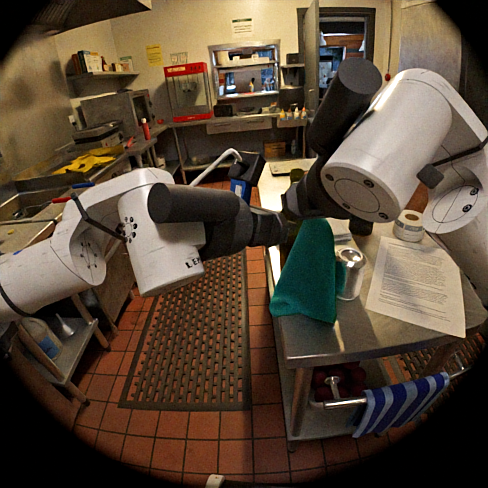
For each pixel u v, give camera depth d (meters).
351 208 0.198
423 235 0.701
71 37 2.203
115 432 0.990
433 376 0.428
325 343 0.453
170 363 1.311
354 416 0.513
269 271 1.510
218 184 3.545
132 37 3.085
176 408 1.097
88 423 1.015
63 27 1.872
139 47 3.150
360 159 0.155
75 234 0.225
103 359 1.348
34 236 0.913
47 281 0.212
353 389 0.833
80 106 2.397
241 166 0.339
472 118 0.165
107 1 1.829
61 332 1.178
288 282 0.538
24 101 1.657
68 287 0.221
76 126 2.321
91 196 0.231
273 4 2.928
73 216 0.225
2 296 0.200
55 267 0.212
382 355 0.441
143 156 3.594
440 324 0.444
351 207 0.197
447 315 0.458
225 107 3.133
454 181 0.204
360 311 0.505
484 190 0.165
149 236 0.219
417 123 0.156
